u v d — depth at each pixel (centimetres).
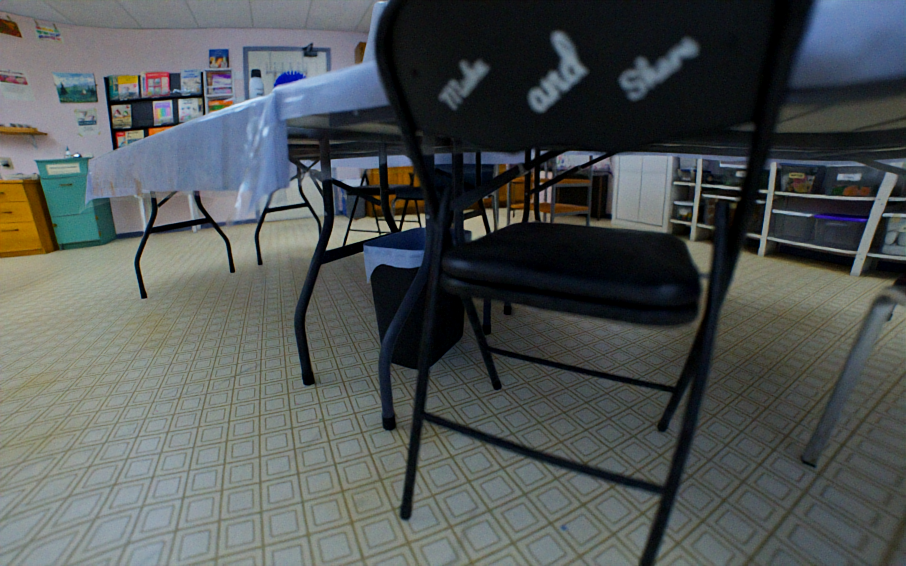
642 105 31.8
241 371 104.1
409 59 40.7
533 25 30.9
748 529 47.8
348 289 178.9
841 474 56.0
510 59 34.3
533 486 63.4
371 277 104.0
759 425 70.5
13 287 184.7
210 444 72.8
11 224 270.4
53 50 292.1
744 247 251.4
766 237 218.1
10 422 73.9
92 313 145.0
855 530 47.4
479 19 32.9
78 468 61.3
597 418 81.4
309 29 393.9
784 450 62.2
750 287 162.8
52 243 298.9
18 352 107.3
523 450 47.5
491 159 202.5
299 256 249.3
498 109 39.2
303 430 79.9
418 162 51.6
